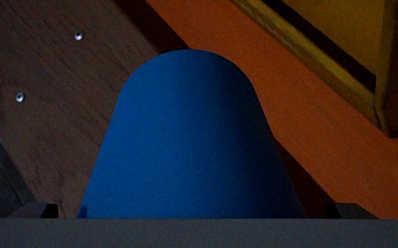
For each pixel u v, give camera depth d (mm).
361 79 392
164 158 126
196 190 112
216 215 105
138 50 425
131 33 432
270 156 142
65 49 455
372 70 390
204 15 467
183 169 120
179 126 136
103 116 423
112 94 424
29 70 466
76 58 448
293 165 405
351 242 65
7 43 484
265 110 424
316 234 66
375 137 386
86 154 421
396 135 381
